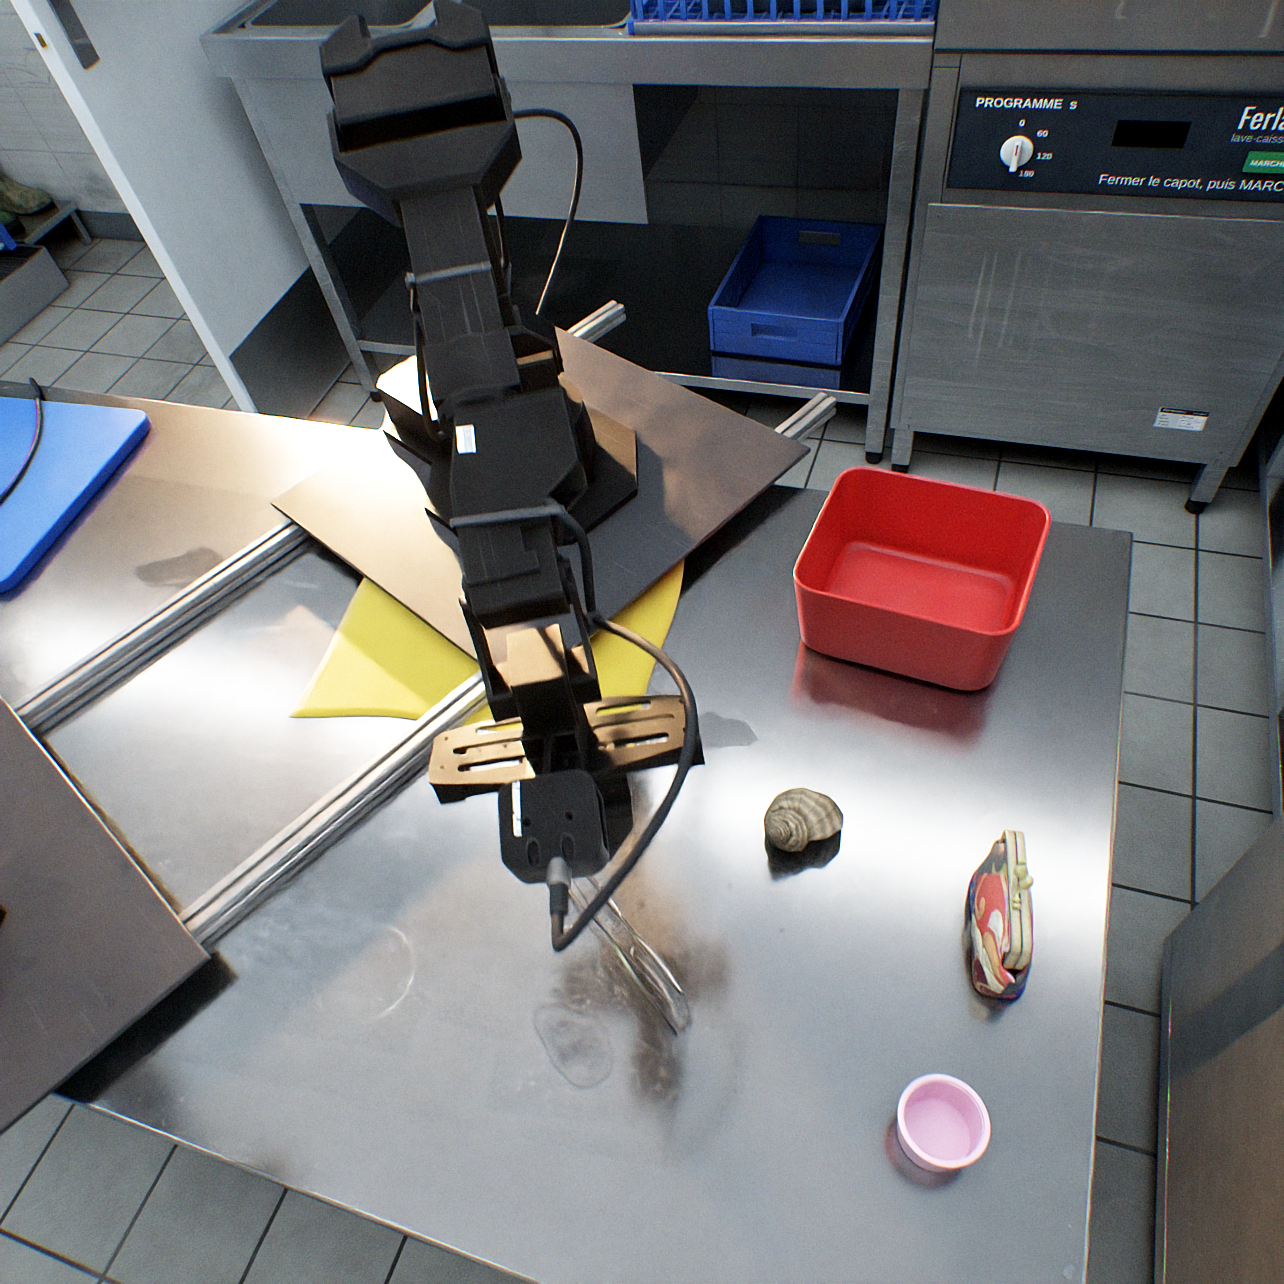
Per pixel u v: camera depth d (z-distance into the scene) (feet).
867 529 2.845
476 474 1.561
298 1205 4.658
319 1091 2.114
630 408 3.284
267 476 3.424
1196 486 6.452
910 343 6.197
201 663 2.919
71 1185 4.832
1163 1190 4.069
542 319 2.687
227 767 2.673
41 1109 5.079
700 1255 1.847
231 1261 4.544
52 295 10.212
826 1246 1.833
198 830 2.559
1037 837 2.279
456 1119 2.046
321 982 2.264
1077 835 2.271
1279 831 3.641
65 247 10.960
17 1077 2.121
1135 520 6.676
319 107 6.292
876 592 2.773
